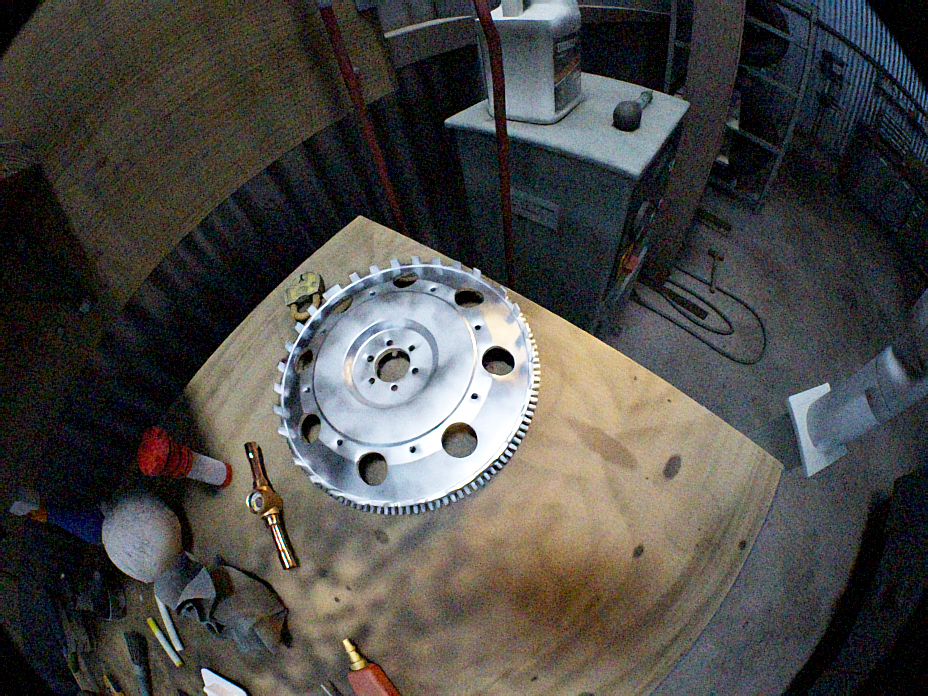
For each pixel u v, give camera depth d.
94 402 0.333
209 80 0.215
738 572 0.171
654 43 1.256
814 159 1.837
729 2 0.276
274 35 0.232
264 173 0.439
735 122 0.605
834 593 0.370
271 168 0.447
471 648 0.194
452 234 0.933
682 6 1.292
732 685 0.385
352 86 0.312
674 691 0.483
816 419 0.277
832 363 0.918
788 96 1.591
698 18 0.389
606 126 0.427
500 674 0.176
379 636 0.207
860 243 1.184
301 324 0.366
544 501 0.253
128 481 0.319
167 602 0.170
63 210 0.149
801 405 0.317
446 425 0.272
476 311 0.326
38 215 0.119
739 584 0.647
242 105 0.267
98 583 0.199
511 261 0.579
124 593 0.215
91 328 0.234
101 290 0.232
